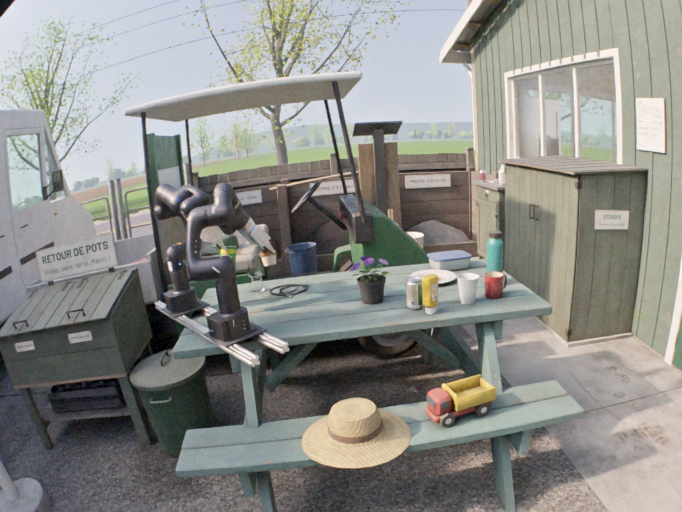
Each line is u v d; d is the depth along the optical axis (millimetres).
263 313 1848
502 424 1582
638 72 2415
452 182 5754
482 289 1992
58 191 3568
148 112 2180
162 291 2658
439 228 5615
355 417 1468
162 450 2159
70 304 1929
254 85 2171
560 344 3113
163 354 2029
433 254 2298
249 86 2168
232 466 1420
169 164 4527
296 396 2652
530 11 3505
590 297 2964
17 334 1726
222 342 1512
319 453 1466
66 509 1659
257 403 1685
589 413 2326
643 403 2355
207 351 1582
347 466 1414
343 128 2411
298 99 3036
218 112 3058
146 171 2255
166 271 2763
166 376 1934
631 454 1971
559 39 3199
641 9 2099
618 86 2675
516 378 2726
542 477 1910
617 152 2923
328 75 2233
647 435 2086
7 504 1453
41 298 2003
